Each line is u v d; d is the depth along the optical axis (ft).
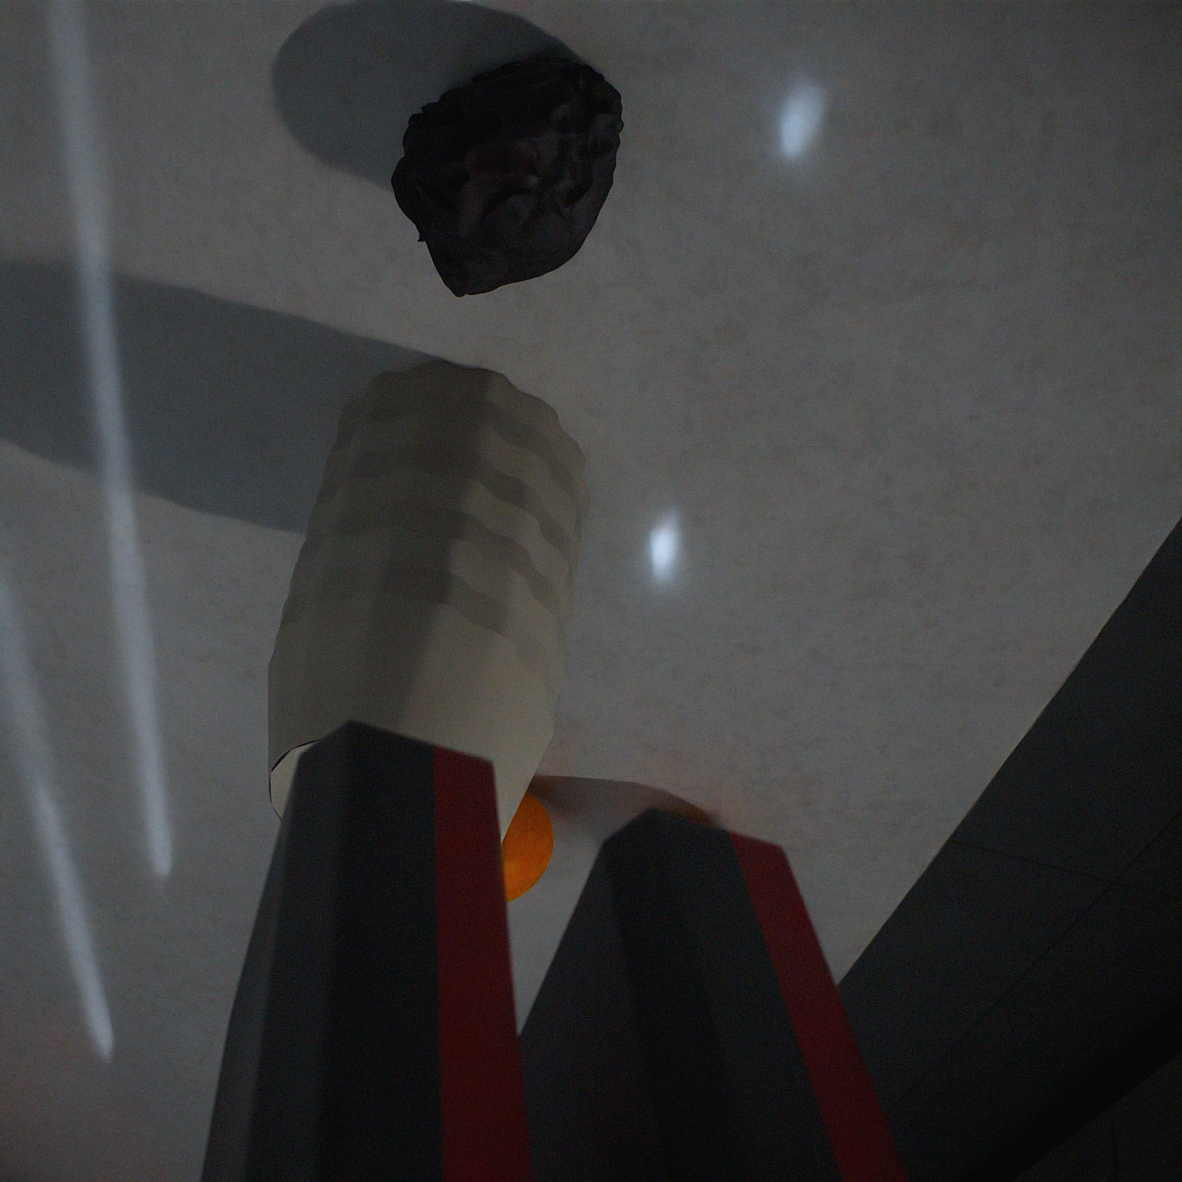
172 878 1.137
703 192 0.568
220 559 0.812
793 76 0.522
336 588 0.600
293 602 0.625
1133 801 5.689
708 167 0.559
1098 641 5.028
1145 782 5.580
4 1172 1.974
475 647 0.586
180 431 0.738
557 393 0.666
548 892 1.028
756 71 0.523
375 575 0.593
